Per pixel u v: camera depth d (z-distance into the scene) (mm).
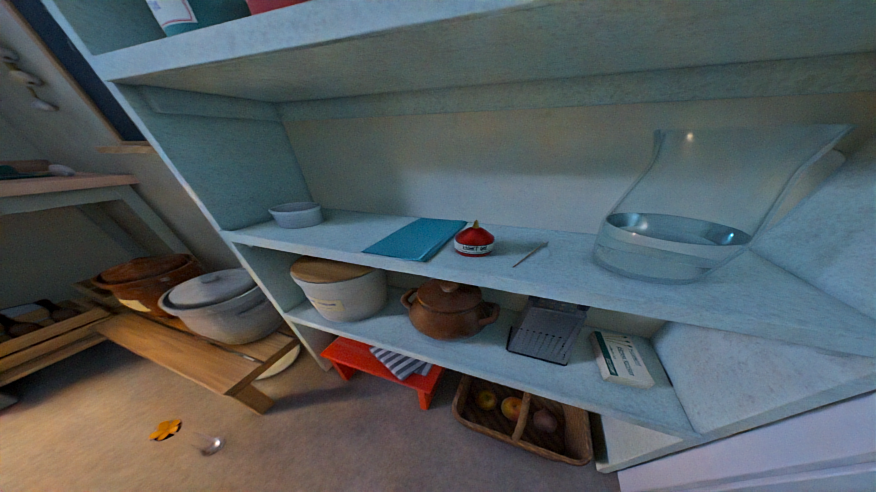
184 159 372
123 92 305
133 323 807
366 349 718
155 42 231
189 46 221
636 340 523
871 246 233
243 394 638
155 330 775
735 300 244
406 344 520
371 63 234
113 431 678
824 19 157
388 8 157
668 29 169
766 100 265
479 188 442
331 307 534
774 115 270
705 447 386
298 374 839
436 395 764
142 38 307
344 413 716
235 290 622
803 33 178
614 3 136
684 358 418
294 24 181
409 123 409
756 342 310
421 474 583
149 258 780
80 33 268
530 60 231
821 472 267
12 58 622
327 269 509
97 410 732
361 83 312
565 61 235
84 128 753
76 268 1129
